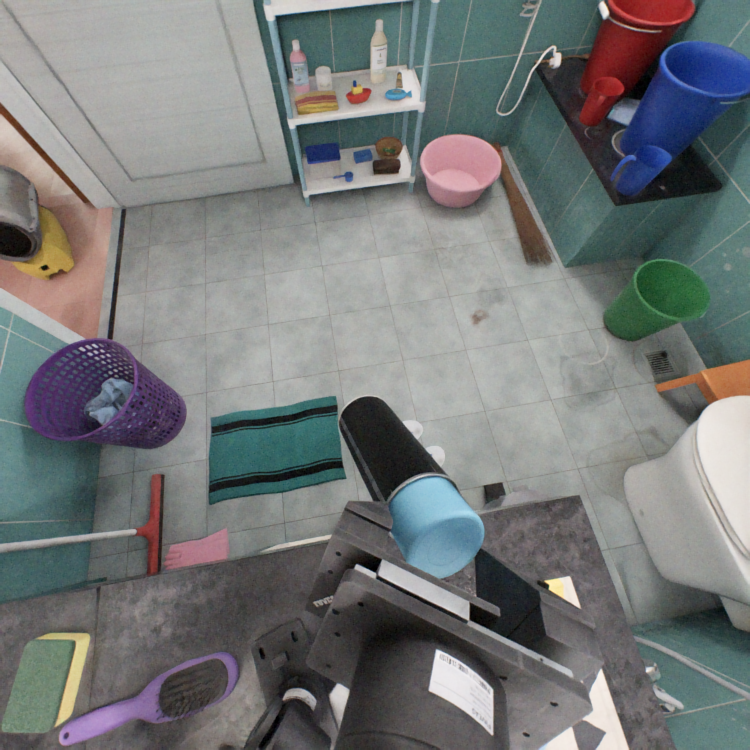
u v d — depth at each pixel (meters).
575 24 1.532
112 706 0.436
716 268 1.400
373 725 0.110
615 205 1.327
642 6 1.399
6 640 0.472
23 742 0.433
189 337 1.589
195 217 1.854
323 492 1.335
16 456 1.055
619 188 1.318
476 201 1.872
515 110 1.841
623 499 1.312
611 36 1.341
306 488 1.341
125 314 1.638
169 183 1.791
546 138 1.676
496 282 1.679
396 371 1.515
